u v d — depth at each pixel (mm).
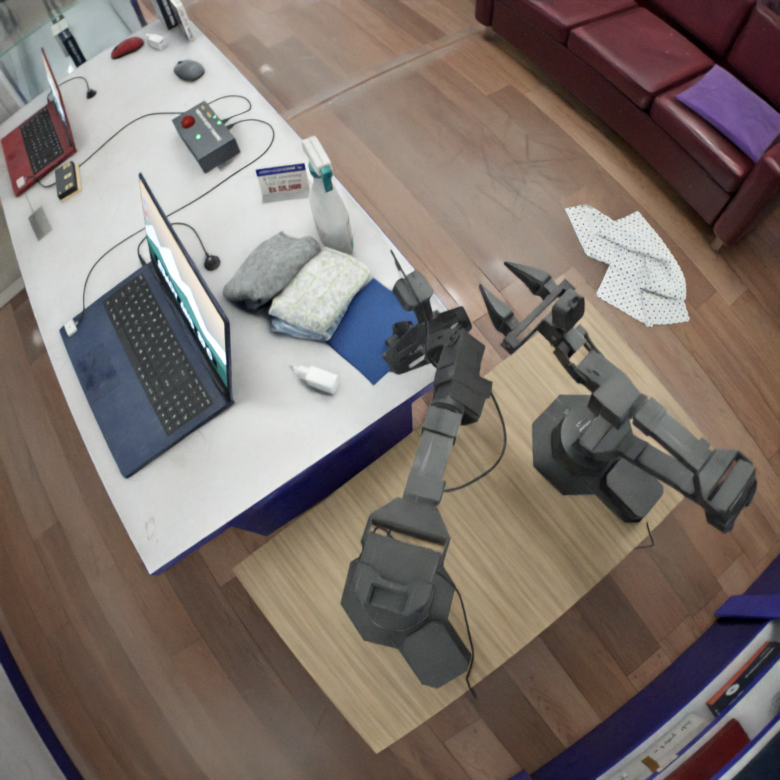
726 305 1896
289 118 2220
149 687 1593
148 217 950
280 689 1590
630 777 1089
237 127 1215
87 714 1559
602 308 1908
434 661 993
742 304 1895
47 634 1644
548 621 1053
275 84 2292
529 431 1167
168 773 1499
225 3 2540
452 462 1156
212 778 1497
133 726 1550
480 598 1075
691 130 1646
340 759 1516
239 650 1629
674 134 1722
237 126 1216
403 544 685
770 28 1451
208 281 1095
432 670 988
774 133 1581
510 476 1142
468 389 789
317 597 1088
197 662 1619
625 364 1200
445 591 1073
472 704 1556
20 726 1390
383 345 1038
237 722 1558
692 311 1893
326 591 1091
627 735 1306
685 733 1109
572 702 1538
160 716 1562
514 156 2111
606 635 1595
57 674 1601
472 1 2440
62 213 1178
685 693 1292
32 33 1249
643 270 1926
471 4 2431
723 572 1624
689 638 1568
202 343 984
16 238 1169
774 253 1957
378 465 1161
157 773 1498
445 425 759
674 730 1164
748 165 1596
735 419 1771
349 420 1001
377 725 1006
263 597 1091
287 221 1126
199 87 1270
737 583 1607
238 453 992
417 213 2045
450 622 1063
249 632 1646
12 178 1213
